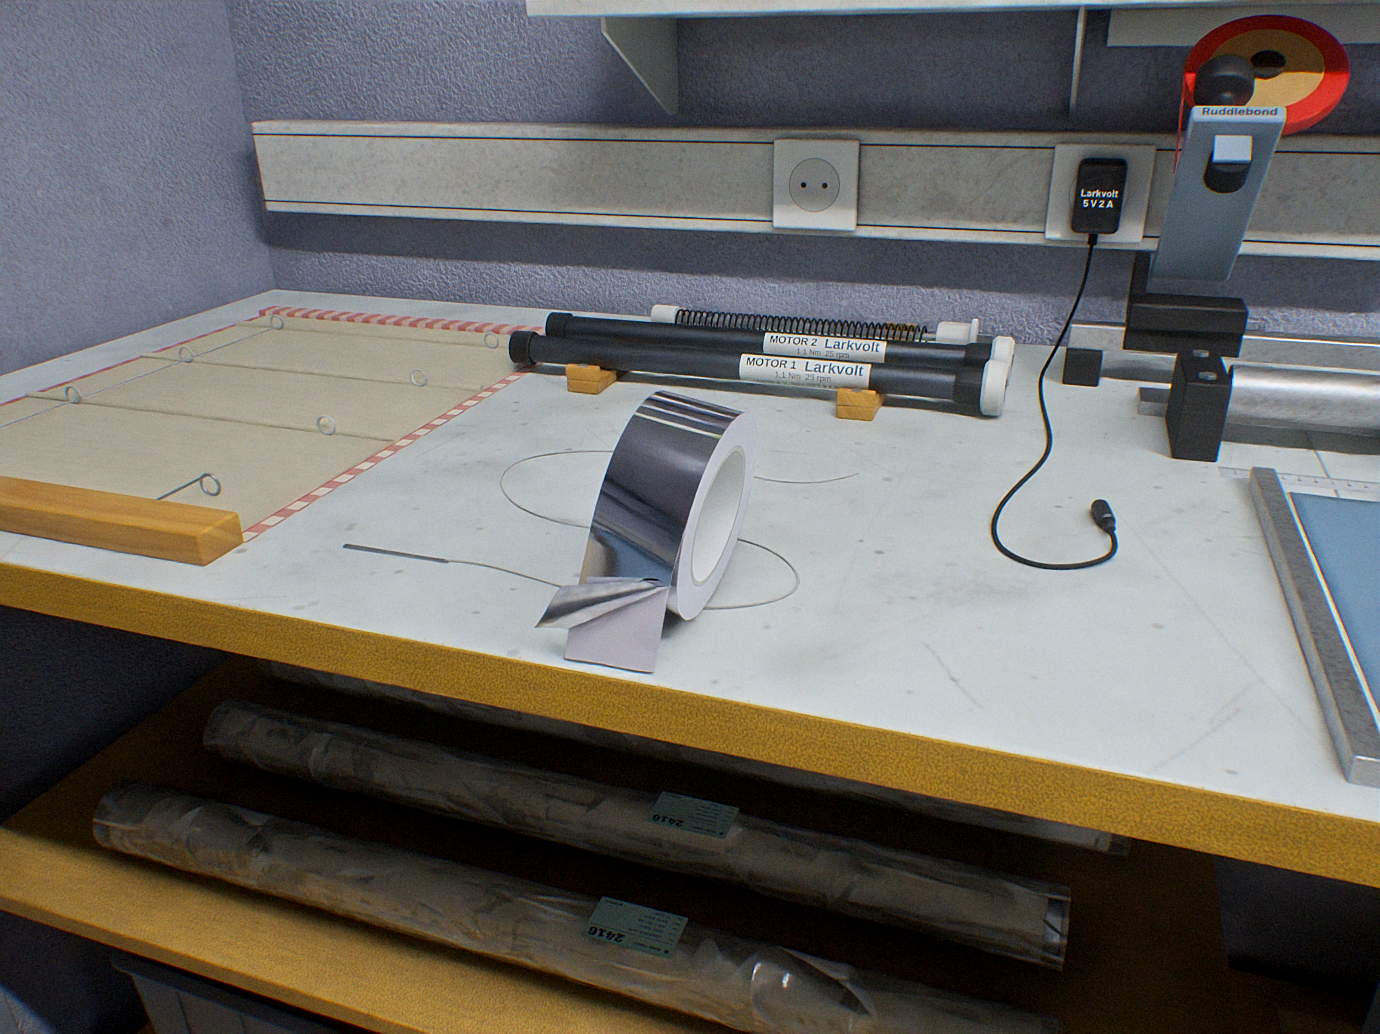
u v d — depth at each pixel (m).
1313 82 0.756
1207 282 0.989
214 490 0.724
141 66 1.120
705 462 0.495
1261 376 0.746
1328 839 0.419
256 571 0.617
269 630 0.578
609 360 0.927
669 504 0.492
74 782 1.036
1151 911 0.864
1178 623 0.548
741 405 0.881
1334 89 0.750
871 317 1.109
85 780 1.038
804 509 0.686
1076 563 0.602
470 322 1.124
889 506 0.689
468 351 1.037
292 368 0.978
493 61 1.135
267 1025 1.016
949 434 0.810
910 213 1.005
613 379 0.939
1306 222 0.900
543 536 0.655
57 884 0.910
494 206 1.148
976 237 0.994
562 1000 0.793
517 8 1.104
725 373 0.895
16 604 0.645
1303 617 0.528
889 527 0.660
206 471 0.757
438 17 1.136
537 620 0.561
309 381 0.953
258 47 1.223
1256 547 0.627
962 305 1.072
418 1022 0.777
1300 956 1.241
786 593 0.580
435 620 0.562
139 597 0.603
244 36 1.224
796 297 1.127
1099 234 0.949
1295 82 0.759
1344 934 1.210
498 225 1.211
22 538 0.663
